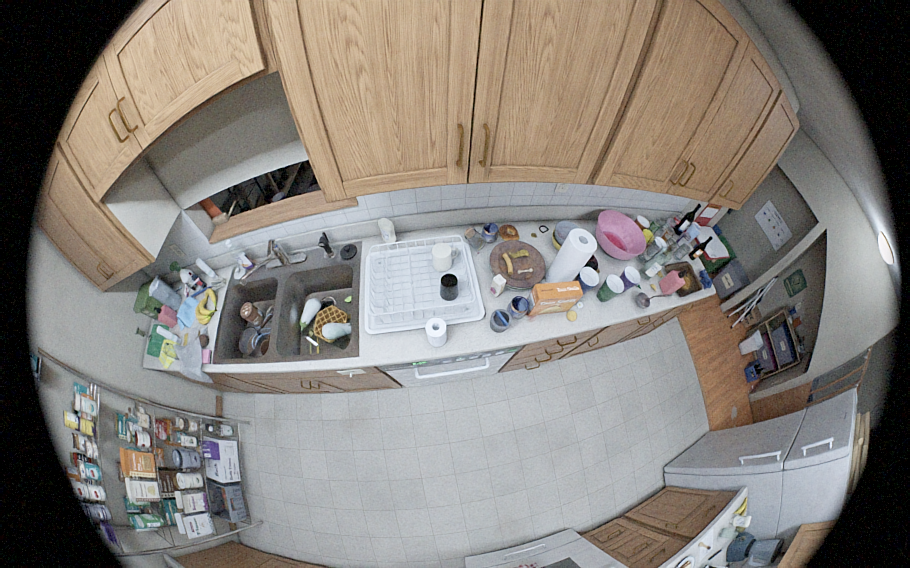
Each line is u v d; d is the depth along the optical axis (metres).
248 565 0.520
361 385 1.358
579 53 0.319
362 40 0.263
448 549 1.111
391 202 1.003
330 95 0.342
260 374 0.889
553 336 0.953
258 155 0.625
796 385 0.847
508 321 0.923
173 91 0.141
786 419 0.555
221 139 0.495
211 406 1.258
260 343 0.978
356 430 1.497
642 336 1.938
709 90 0.311
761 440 0.649
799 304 1.157
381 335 0.917
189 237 0.758
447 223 1.167
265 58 0.221
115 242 0.274
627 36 0.254
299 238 1.029
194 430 0.811
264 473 1.206
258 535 0.891
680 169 0.599
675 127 0.459
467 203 1.091
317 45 0.242
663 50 0.257
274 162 0.678
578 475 1.392
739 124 0.372
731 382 1.674
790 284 1.312
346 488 1.278
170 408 0.651
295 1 0.143
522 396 1.684
